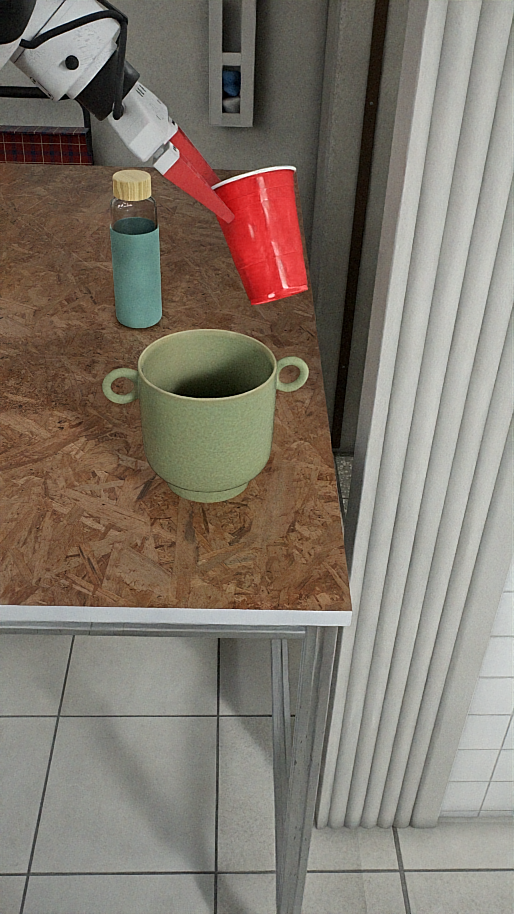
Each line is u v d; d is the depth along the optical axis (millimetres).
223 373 995
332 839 1584
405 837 1592
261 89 2301
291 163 2421
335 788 1527
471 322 969
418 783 1527
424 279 936
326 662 895
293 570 878
